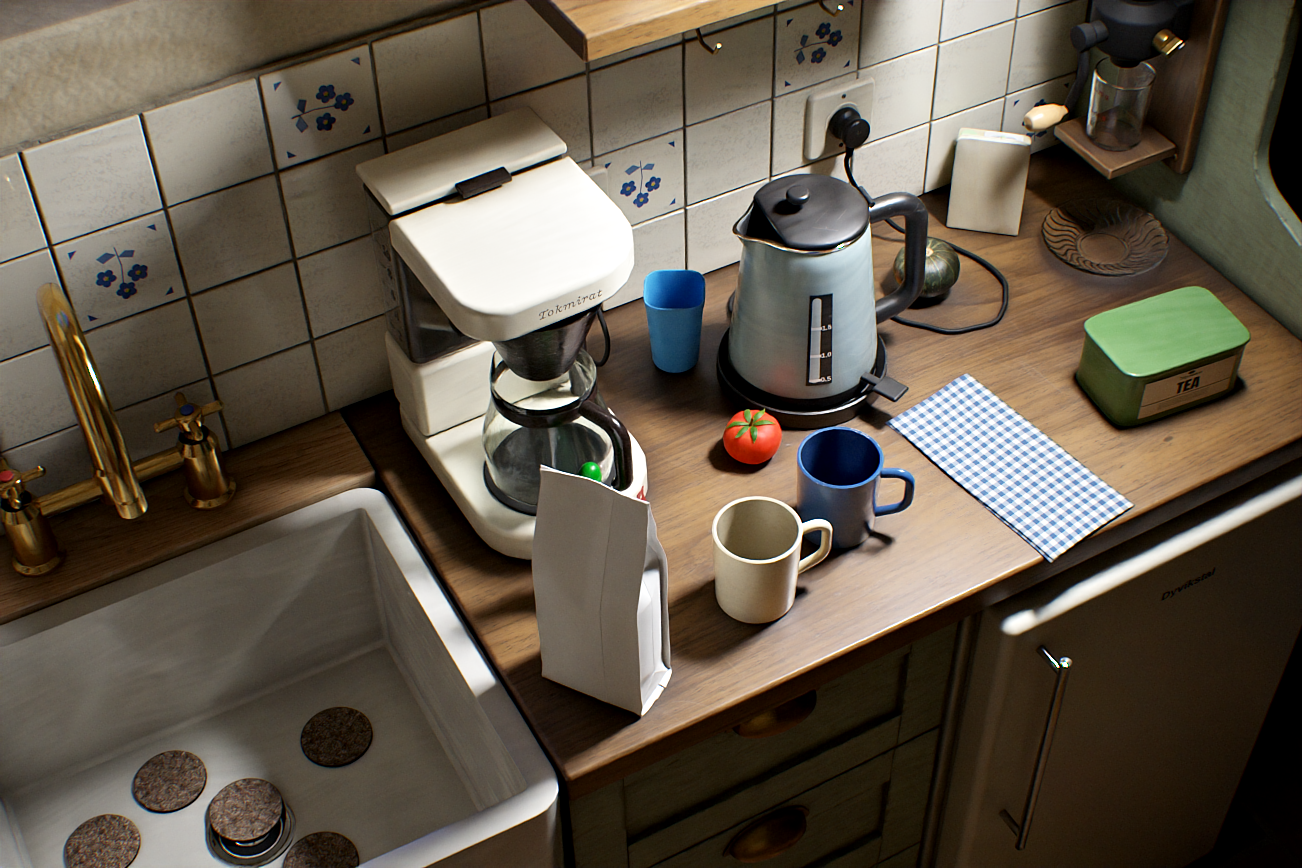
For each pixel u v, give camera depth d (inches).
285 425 71.06
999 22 76.70
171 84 59.15
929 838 80.76
